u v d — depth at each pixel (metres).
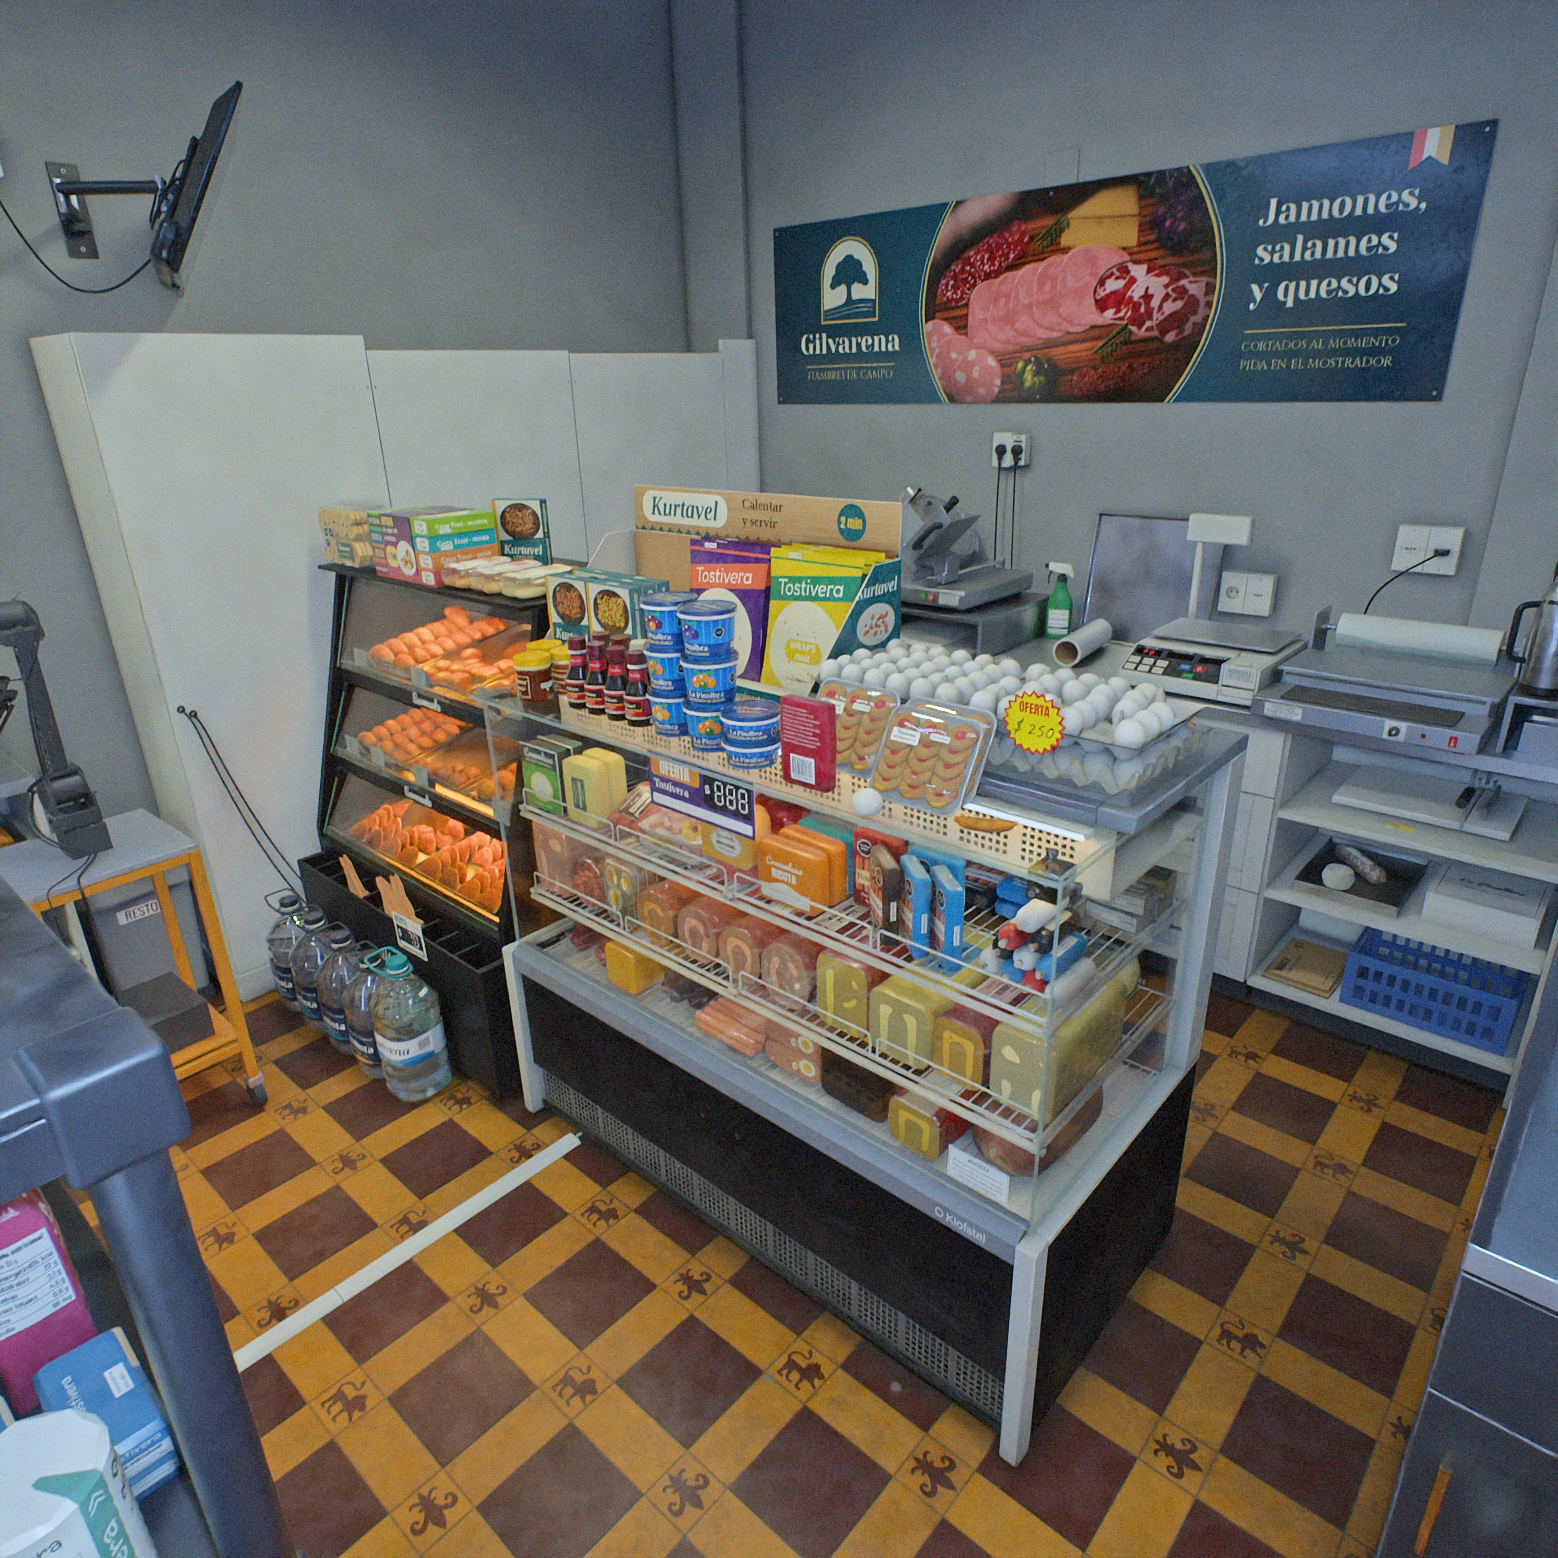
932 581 3.236
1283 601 3.045
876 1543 1.628
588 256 3.834
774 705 1.750
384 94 3.166
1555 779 2.243
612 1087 2.317
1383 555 2.834
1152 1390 1.860
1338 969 2.890
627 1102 2.291
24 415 2.686
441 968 2.610
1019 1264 1.571
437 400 3.147
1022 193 3.200
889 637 1.985
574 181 3.719
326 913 3.058
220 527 2.770
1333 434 2.829
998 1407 1.804
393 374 3.027
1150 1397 1.847
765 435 4.195
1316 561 2.952
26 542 2.752
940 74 3.268
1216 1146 2.436
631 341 4.068
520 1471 1.751
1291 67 2.648
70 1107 0.470
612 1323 2.021
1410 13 2.459
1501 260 2.481
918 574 3.436
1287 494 2.952
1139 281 3.045
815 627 1.961
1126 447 3.222
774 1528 1.654
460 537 2.576
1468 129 2.447
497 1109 2.625
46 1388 0.747
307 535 2.947
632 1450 1.780
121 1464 0.636
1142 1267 2.059
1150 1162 1.921
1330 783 2.863
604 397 3.601
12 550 2.733
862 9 3.378
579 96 3.656
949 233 3.400
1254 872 2.785
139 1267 0.524
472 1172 2.419
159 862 2.339
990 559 3.665
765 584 2.084
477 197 3.462
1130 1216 1.903
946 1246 1.706
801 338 3.926
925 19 3.248
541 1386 1.899
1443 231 2.535
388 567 2.689
